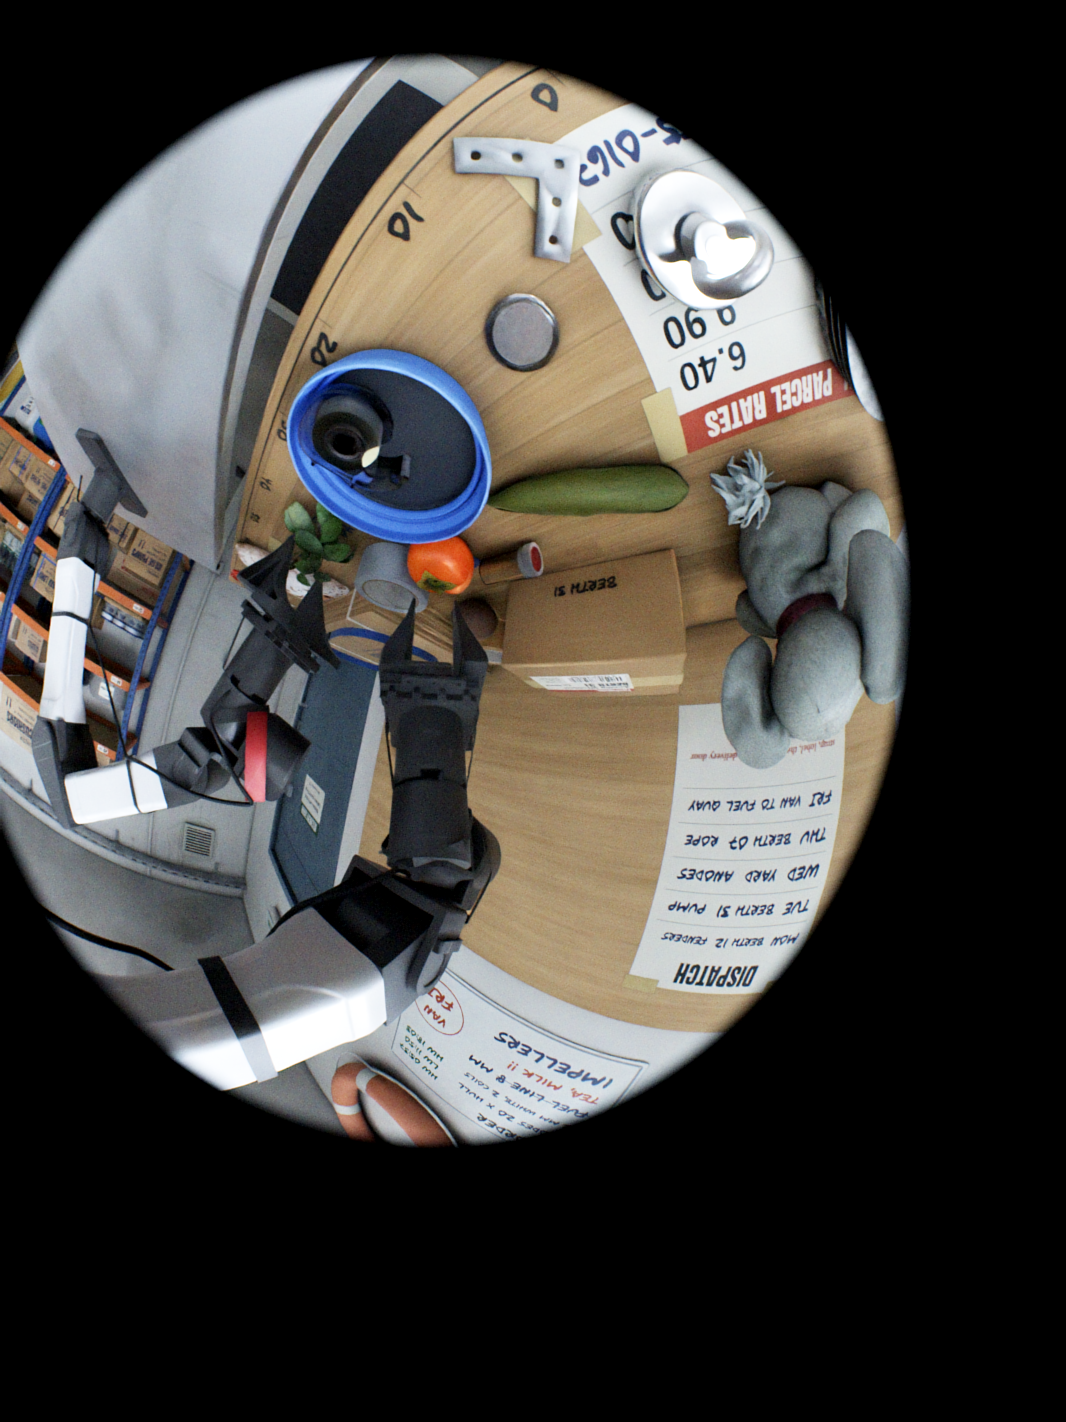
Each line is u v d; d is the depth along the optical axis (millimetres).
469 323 145
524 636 352
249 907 1434
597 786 412
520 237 94
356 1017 69
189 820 1534
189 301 103
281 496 338
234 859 1683
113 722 1290
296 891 1057
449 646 566
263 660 266
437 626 557
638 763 376
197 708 1794
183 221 55
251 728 239
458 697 225
